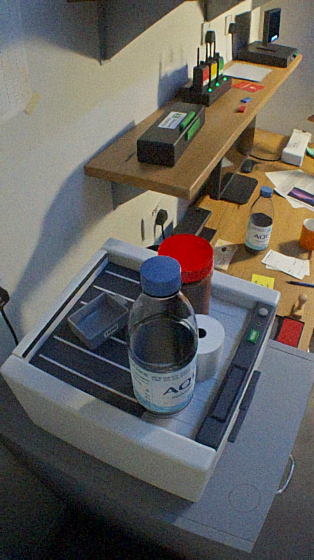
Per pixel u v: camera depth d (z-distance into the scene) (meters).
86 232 0.990
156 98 1.085
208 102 1.104
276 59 1.490
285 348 0.880
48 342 0.669
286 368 0.843
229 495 0.649
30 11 0.541
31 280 0.837
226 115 1.082
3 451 0.894
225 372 0.630
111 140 0.951
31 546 1.179
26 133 0.671
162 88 1.096
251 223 1.362
